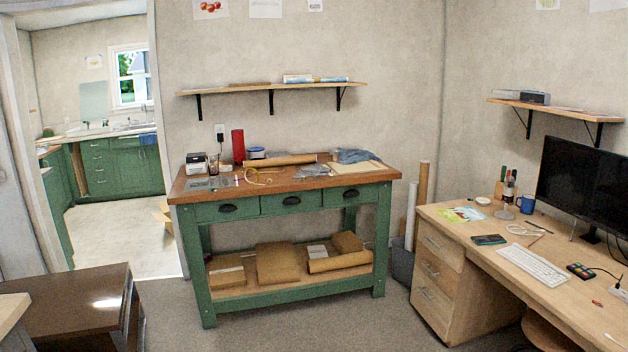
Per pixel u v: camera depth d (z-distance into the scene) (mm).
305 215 2539
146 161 3934
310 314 2060
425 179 2048
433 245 1725
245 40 2034
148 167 3963
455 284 1554
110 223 3346
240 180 1823
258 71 2120
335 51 2216
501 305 1725
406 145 2596
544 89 1611
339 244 2372
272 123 2255
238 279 2037
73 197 3771
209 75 2041
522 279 1126
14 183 1800
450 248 1578
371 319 1999
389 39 2291
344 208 2585
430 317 1799
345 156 2194
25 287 1481
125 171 3897
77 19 3399
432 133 2629
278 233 2524
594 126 1344
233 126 2187
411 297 2006
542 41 1558
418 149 2638
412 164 2665
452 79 2394
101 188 3855
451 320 1628
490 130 2084
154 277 2414
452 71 2379
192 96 2051
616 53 1169
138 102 4237
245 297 1923
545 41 1539
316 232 2612
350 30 2197
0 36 1540
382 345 1783
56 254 2086
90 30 3701
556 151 1353
